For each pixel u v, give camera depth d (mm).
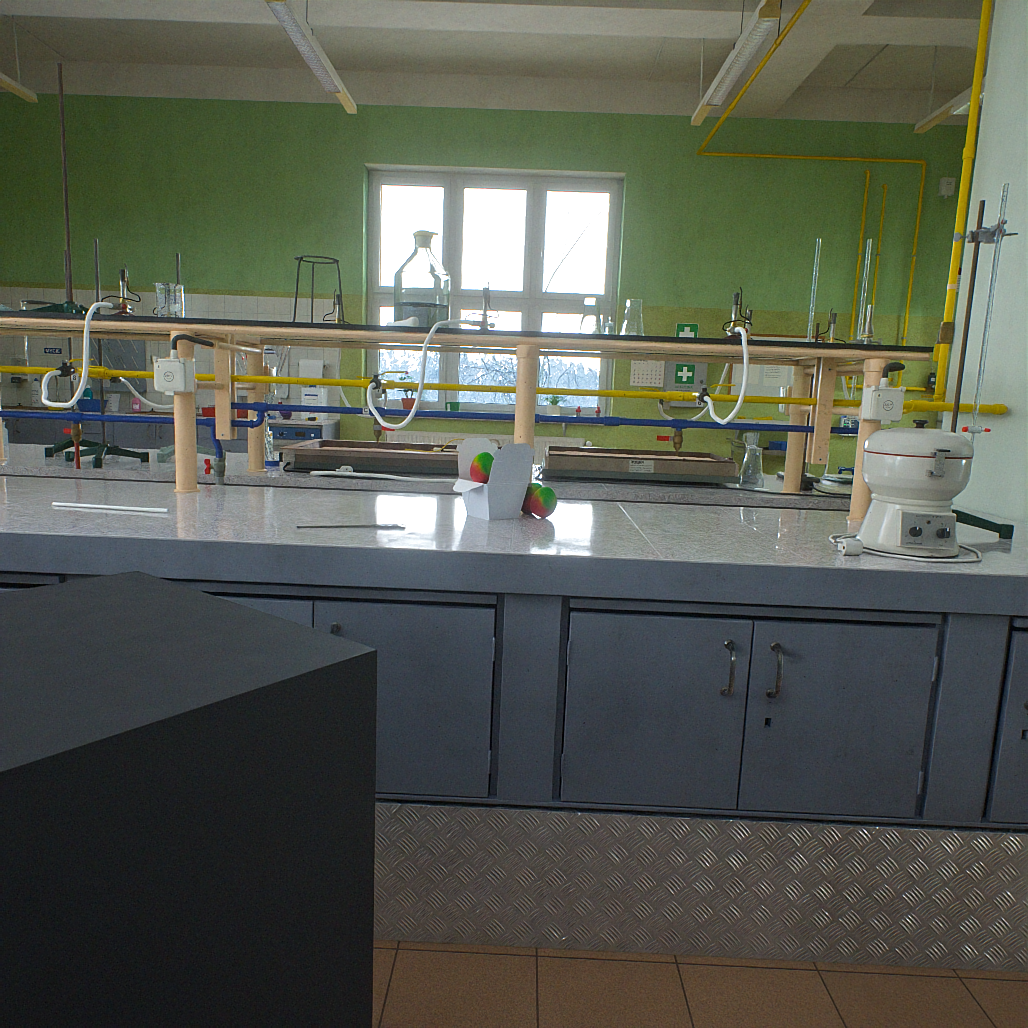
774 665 1575
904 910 1652
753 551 1638
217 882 842
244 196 6844
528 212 7003
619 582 1529
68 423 6563
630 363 6997
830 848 1634
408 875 1664
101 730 736
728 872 1647
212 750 816
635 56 6166
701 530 1873
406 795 1636
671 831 1636
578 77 6619
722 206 6773
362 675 979
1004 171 2484
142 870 769
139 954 778
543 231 7026
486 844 1649
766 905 1657
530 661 1584
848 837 1629
